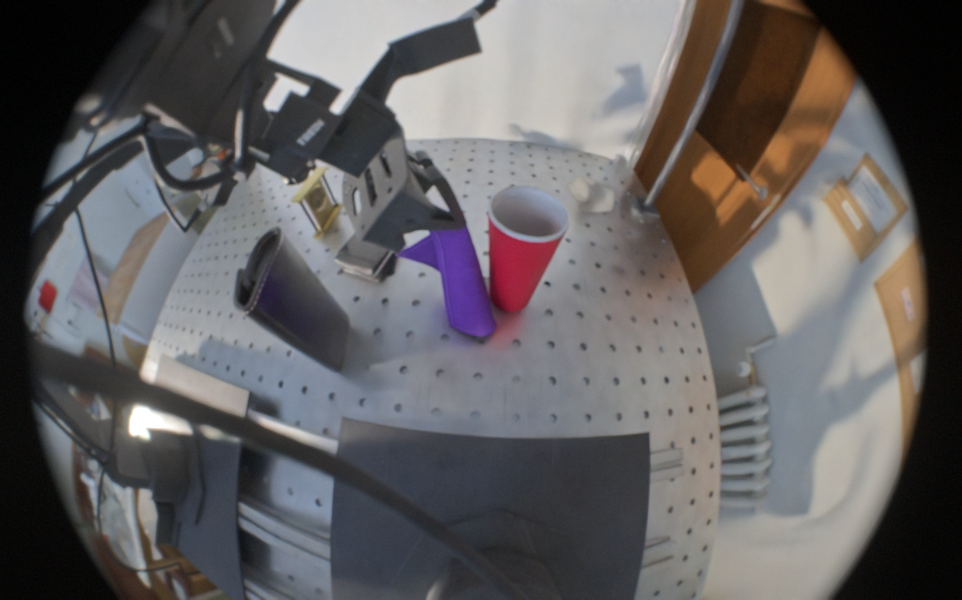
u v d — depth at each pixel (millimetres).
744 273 629
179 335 338
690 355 347
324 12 237
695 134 681
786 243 404
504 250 254
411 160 168
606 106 475
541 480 237
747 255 606
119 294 351
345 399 314
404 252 301
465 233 243
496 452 251
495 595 123
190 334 341
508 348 352
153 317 551
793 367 374
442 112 548
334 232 450
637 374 335
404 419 307
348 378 327
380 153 131
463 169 541
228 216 511
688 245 862
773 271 479
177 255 678
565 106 499
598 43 322
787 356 407
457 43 85
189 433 210
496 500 227
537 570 161
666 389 323
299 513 234
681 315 382
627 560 182
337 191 514
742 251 631
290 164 96
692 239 831
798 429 297
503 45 372
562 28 310
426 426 304
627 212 498
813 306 304
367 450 246
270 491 242
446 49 87
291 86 406
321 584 185
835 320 212
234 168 73
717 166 605
